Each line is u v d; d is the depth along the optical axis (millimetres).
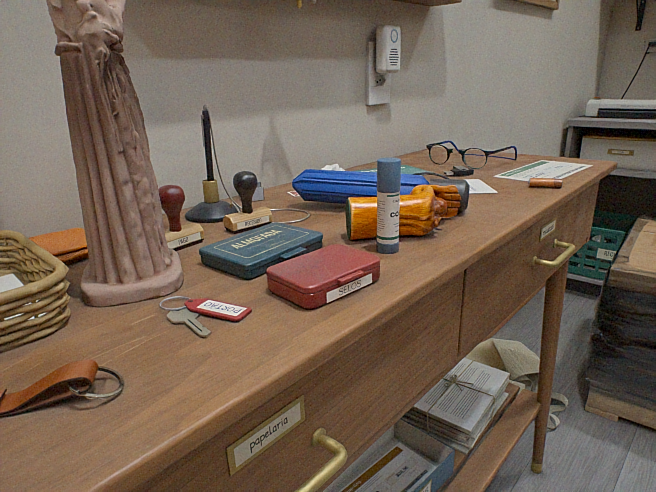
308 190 648
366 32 916
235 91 720
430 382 537
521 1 1381
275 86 776
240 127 741
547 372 1081
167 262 434
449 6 1118
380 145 1030
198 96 675
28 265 425
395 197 472
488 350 1591
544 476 1192
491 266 595
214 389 286
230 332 349
